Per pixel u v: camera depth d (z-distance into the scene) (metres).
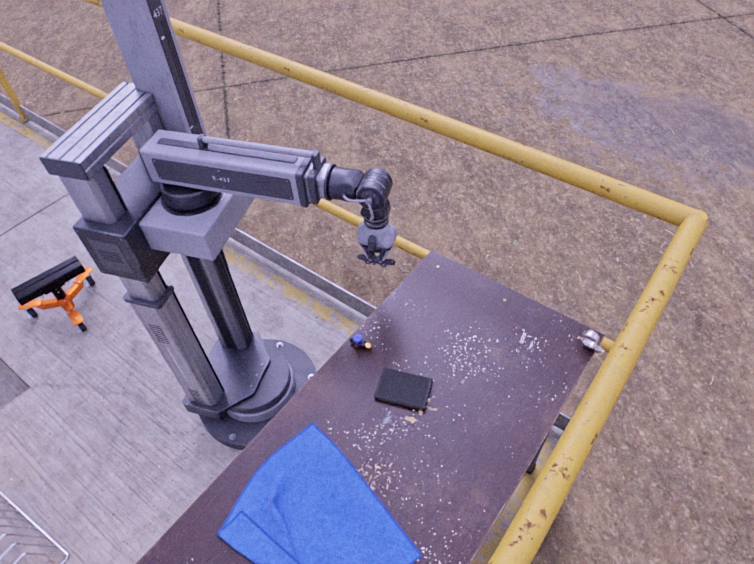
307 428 1.212
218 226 1.340
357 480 1.132
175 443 2.056
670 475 2.540
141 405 2.166
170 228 1.305
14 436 2.091
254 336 2.178
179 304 1.640
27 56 2.878
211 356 2.121
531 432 1.192
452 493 1.111
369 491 1.116
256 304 2.488
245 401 2.007
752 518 2.399
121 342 2.370
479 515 1.081
